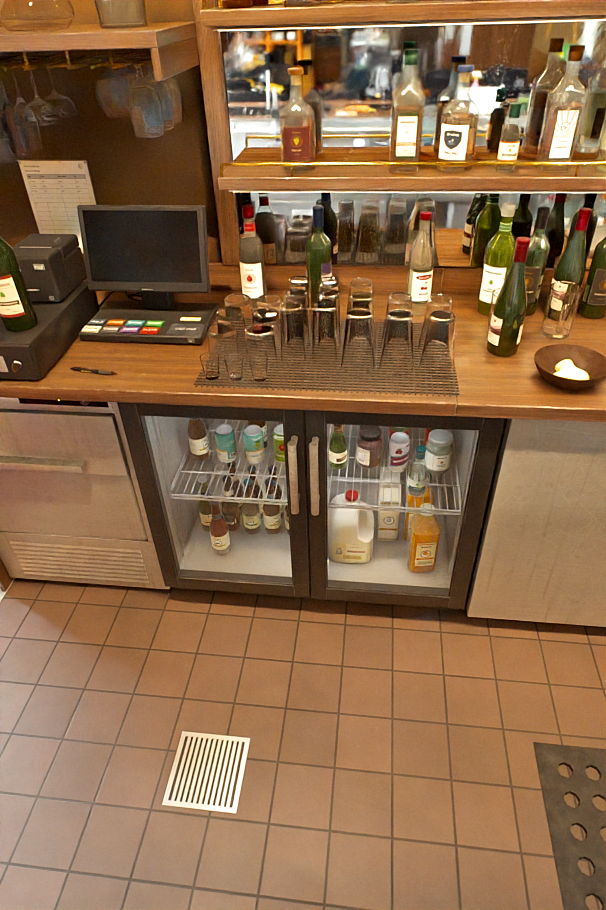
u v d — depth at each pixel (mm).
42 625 2062
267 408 1542
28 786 1646
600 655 1912
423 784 1621
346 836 1528
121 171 1825
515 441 1516
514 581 1832
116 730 1763
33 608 2120
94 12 1583
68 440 1734
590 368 1503
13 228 1975
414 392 1467
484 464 1572
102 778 1657
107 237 1690
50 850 1521
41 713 1811
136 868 1485
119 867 1488
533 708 1780
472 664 1899
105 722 1783
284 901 1423
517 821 1544
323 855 1496
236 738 1733
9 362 1527
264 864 1484
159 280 1722
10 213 1945
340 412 1523
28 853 1517
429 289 1764
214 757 1693
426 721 1758
